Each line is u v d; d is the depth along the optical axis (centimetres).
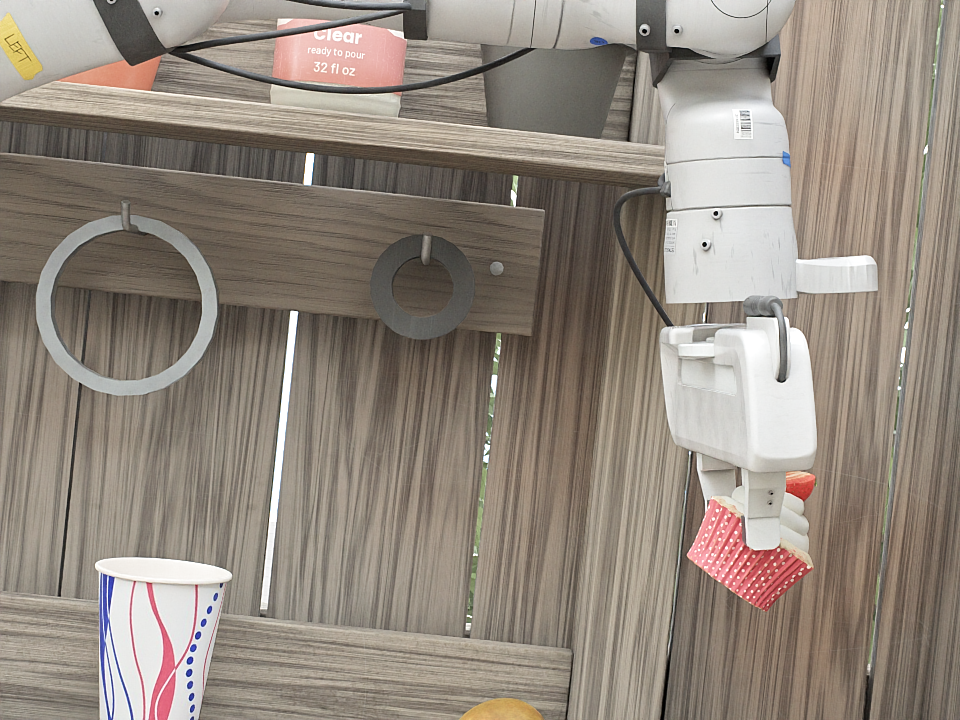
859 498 145.7
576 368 145.0
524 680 139.2
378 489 144.9
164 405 144.6
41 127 143.8
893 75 144.9
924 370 145.4
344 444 144.8
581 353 145.0
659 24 106.1
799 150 145.0
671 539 137.5
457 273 133.9
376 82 126.9
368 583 145.1
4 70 103.1
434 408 144.9
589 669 137.7
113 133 144.0
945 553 144.0
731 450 105.4
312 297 138.5
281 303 138.5
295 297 138.5
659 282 137.1
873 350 145.4
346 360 144.7
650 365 137.2
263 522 145.0
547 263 144.8
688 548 145.6
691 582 145.6
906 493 145.6
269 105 124.1
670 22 106.1
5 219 138.0
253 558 145.0
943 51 144.9
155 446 144.7
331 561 145.0
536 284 138.8
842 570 145.8
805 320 145.3
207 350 144.6
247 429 144.8
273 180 144.3
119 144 144.1
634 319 137.1
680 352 110.6
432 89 138.0
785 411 101.4
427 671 139.1
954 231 145.2
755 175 107.4
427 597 145.2
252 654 138.8
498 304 138.8
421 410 144.9
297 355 144.6
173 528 144.8
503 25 107.0
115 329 144.4
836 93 144.9
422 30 107.9
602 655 137.7
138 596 125.7
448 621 145.3
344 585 145.1
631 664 137.7
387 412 144.8
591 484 139.4
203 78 137.7
